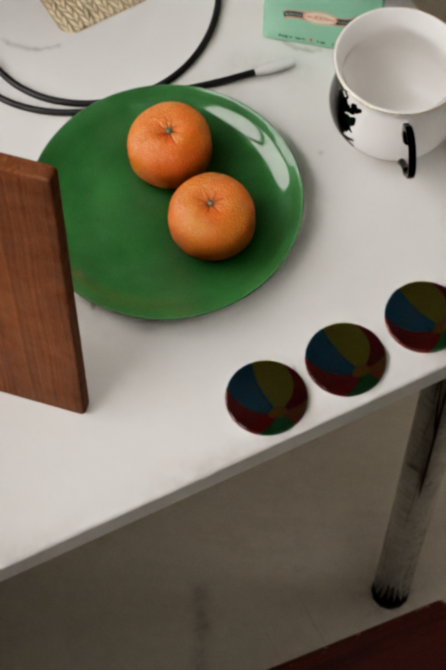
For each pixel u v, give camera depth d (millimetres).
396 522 1740
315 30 1360
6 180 982
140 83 1365
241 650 1922
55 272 1060
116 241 1292
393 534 1769
